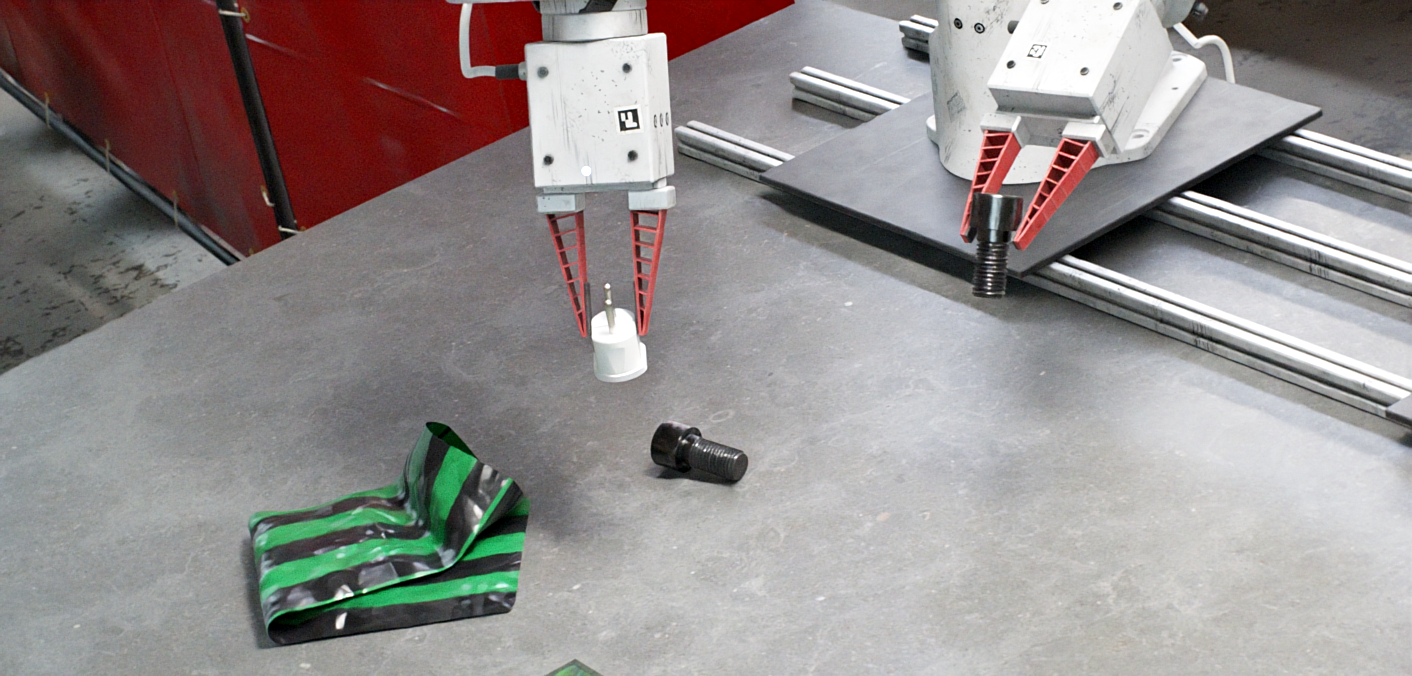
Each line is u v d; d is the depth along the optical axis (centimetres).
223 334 236.1
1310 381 196.1
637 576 193.0
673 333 221.3
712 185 242.4
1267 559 180.5
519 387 218.7
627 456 206.8
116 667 195.4
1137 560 183.3
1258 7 477.4
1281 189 222.5
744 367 214.7
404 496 207.0
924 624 181.8
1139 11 189.1
